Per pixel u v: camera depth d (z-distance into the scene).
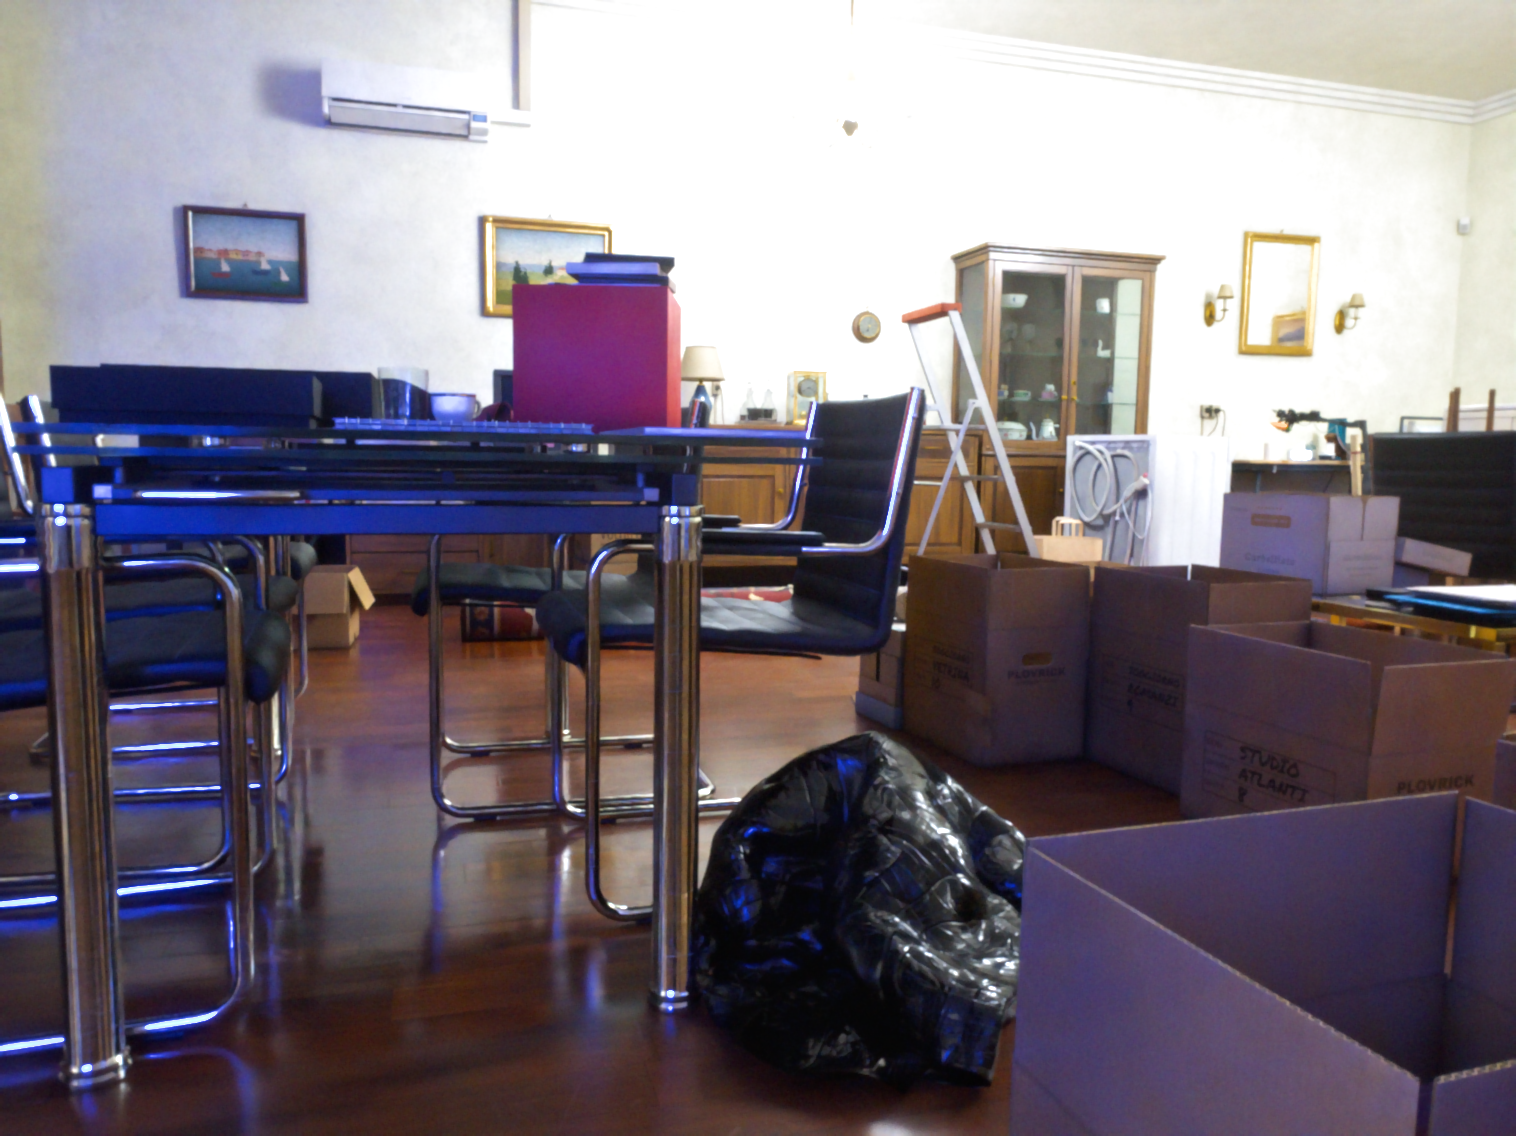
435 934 1.660
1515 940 0.980
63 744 1.203
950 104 6.518
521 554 5.379
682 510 1.367
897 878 1.469
